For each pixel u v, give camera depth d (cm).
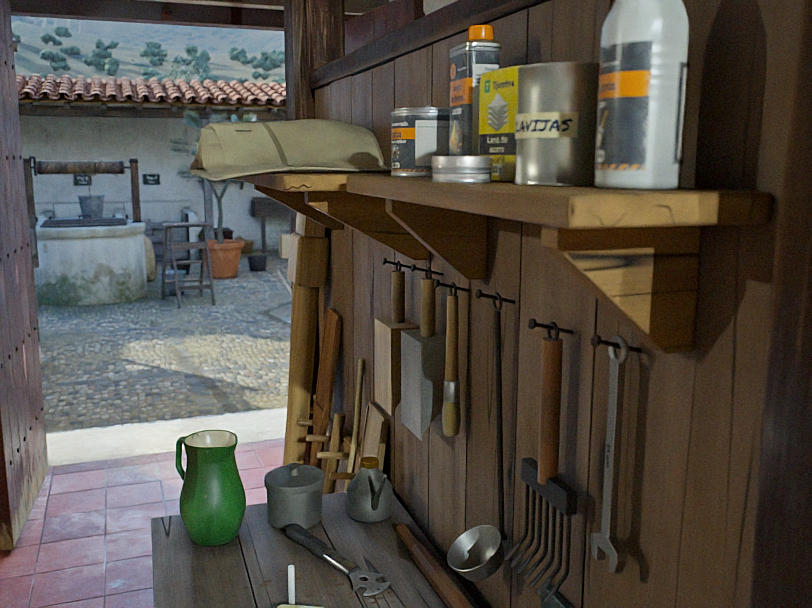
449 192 81.6
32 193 847.9
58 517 342.8
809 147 53.8
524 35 104.4
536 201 63.8
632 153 66.8
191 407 494.0
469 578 114.9
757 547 60.8
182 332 705.5
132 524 336.5
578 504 97.8
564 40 94.8
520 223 108.5
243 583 133.1
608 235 70.0
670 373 79.1
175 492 368.7
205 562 140.0
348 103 192.1
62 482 379.7
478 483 127.8
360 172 137.8
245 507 148.8
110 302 845.7
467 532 120.6
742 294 68.9
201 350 639.9
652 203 61.0
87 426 458.7
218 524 143.5
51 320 756.0
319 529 152.5
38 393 374.0
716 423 73.0
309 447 246.7
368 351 187.3
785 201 55.9
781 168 63.9
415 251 141.6
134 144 1233.9
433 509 149.4
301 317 222.0
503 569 120.3
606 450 85.1
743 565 70.7
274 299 870.7
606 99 68.1
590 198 59.2
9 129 338.9
